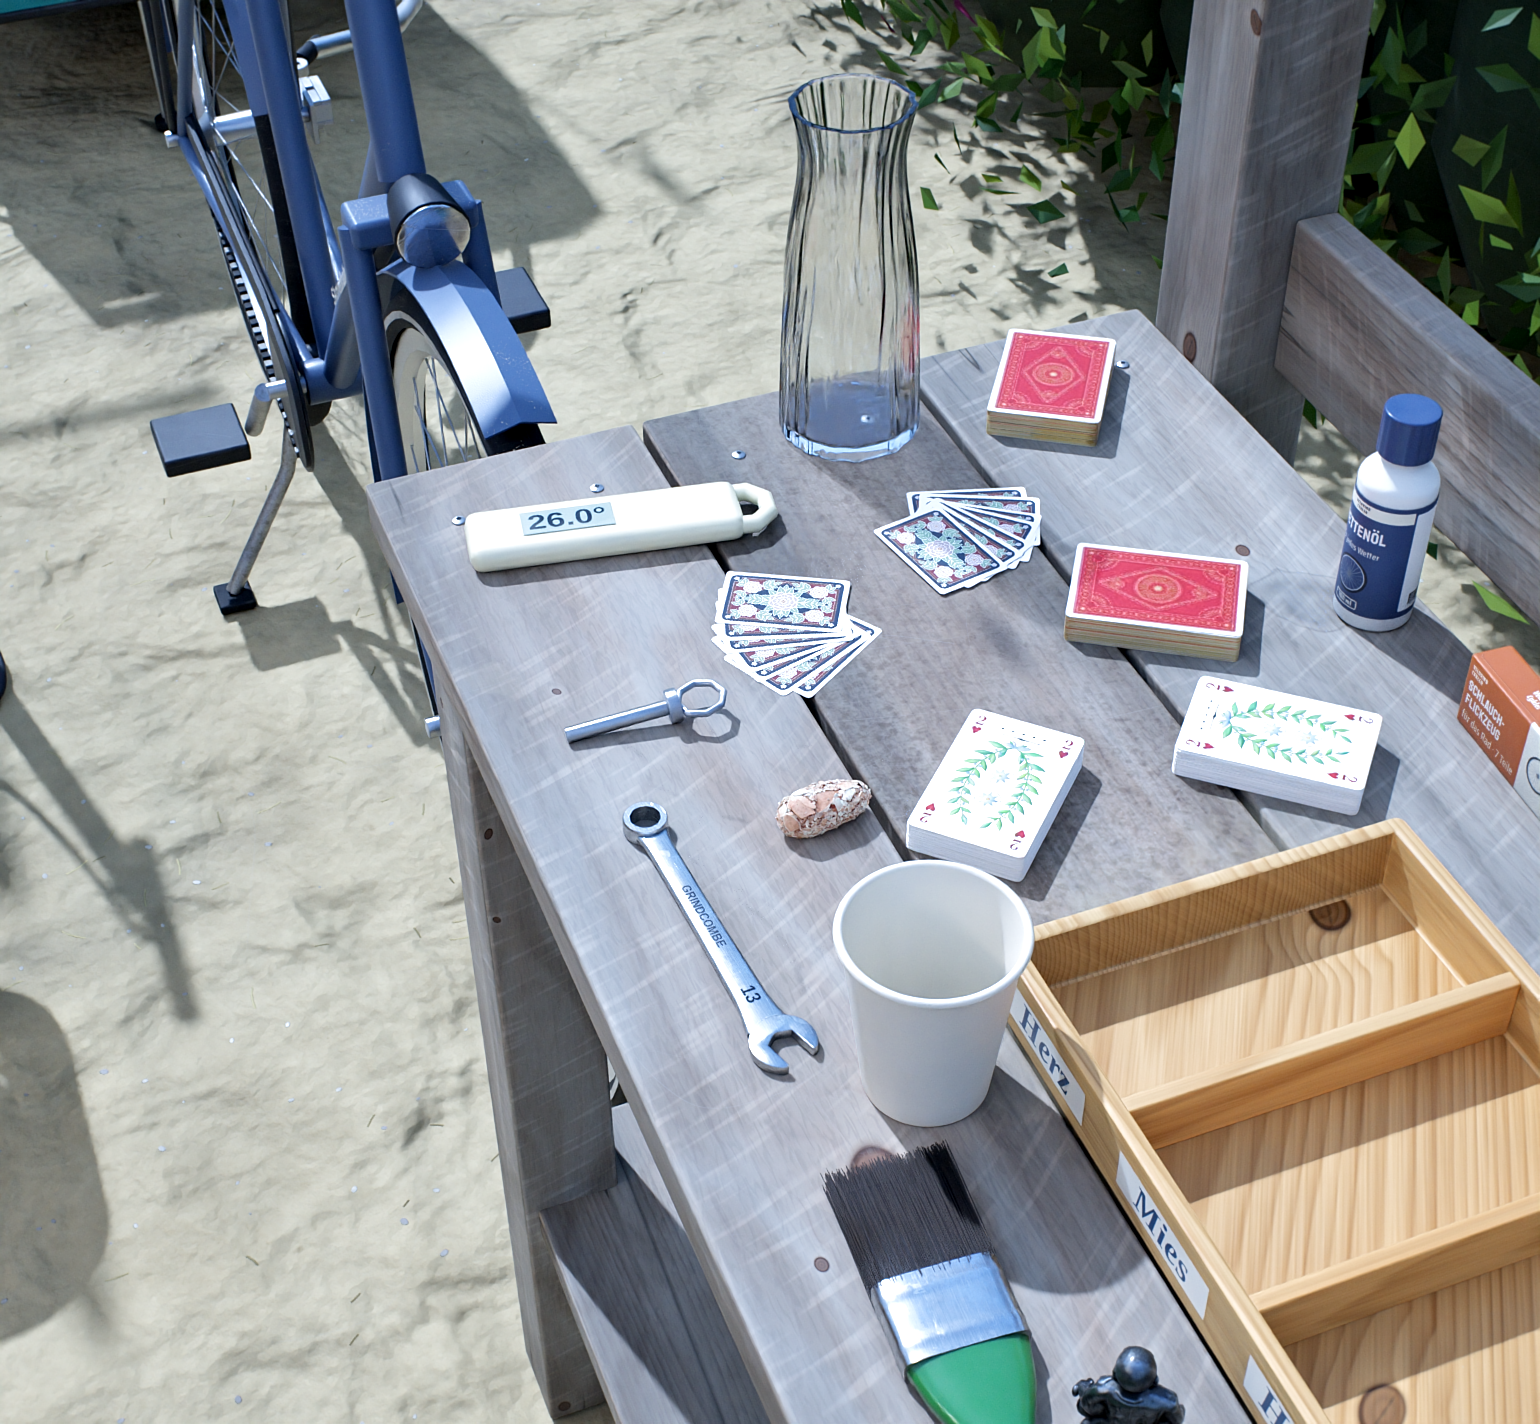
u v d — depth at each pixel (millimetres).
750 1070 996
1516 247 2490
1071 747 1121
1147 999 1015
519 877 1434
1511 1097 971
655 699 1177
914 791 1124
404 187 1742
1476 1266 900
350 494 2752
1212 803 1114
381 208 1792
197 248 3182
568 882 1082
